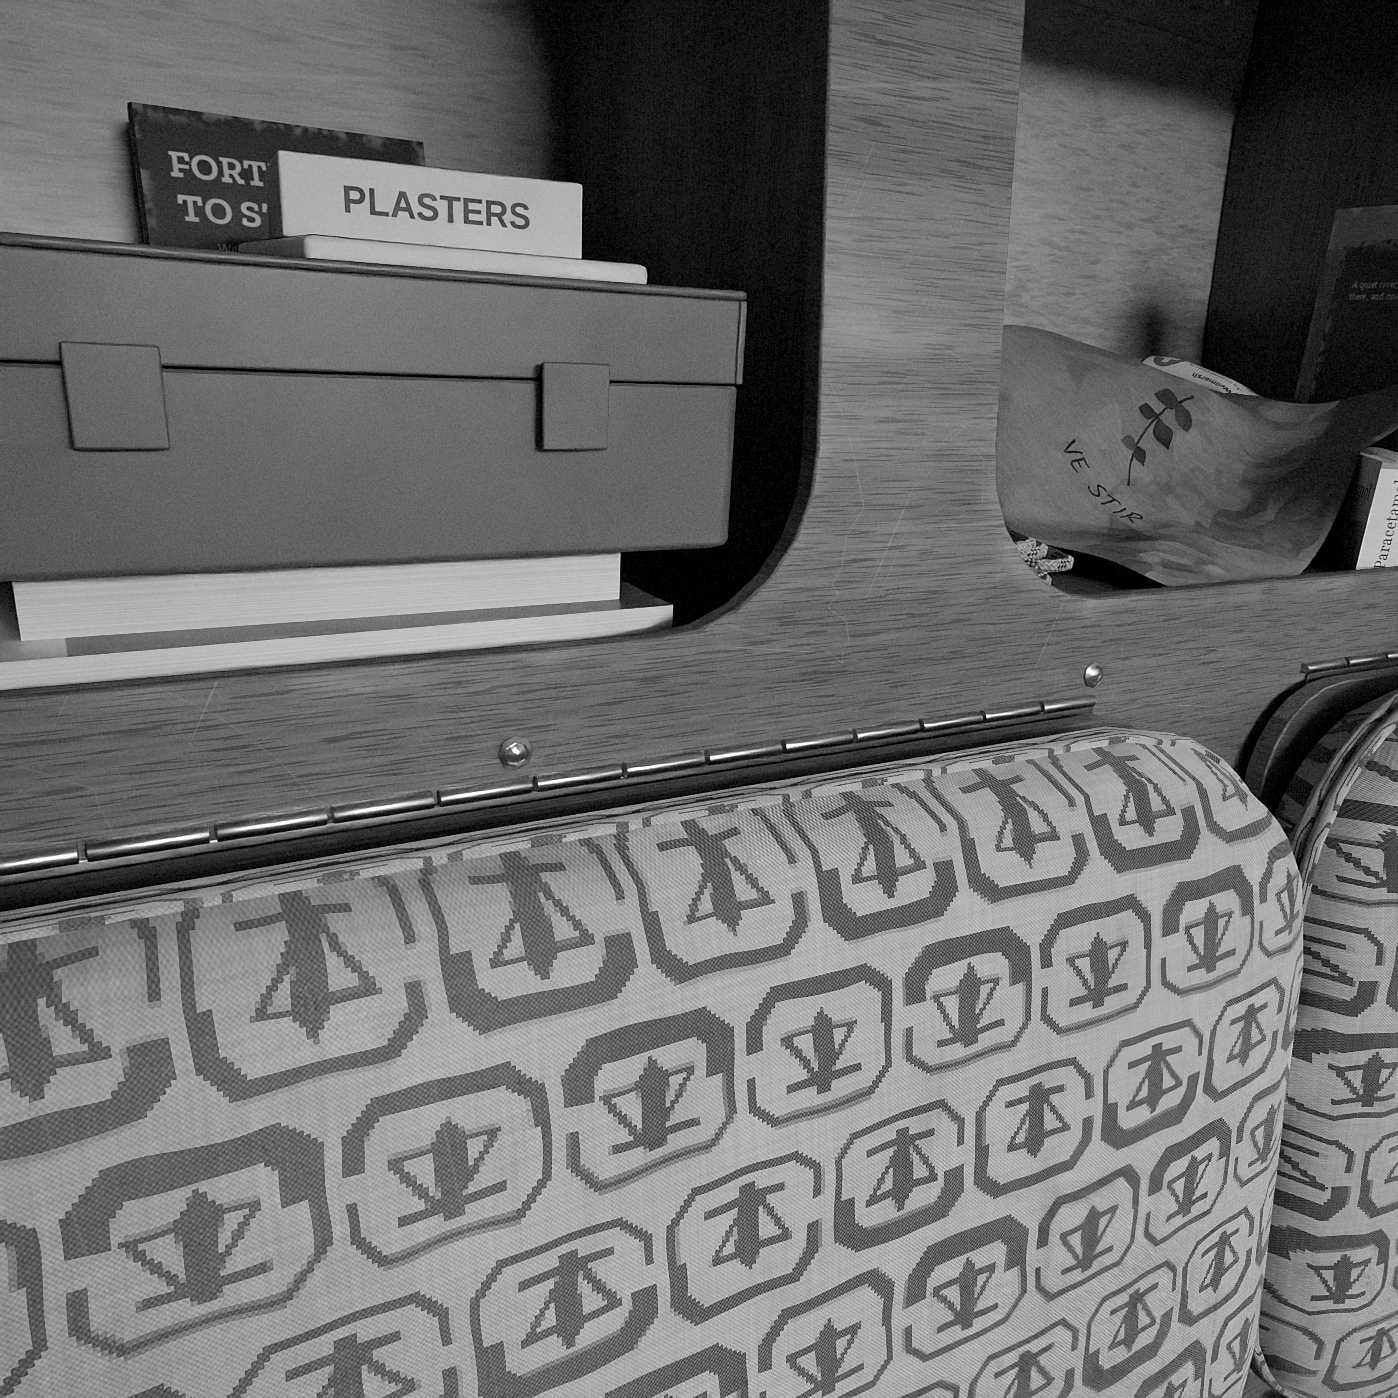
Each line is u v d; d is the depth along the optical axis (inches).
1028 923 13.84
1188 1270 16.72
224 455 12.06
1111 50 32.05
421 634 14.00
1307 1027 18.98
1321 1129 19.15
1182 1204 16.23
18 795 11.17
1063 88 31.54
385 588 14.28
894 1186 13.28
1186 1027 15.35
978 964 13.52
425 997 10.36
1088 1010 14.45
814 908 12.38
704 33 18.80
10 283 10.75
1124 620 18.26
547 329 13.30
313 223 14.26
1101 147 32.73
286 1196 9.84
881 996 12.86
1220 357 36.34
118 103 19.73
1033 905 13.85
